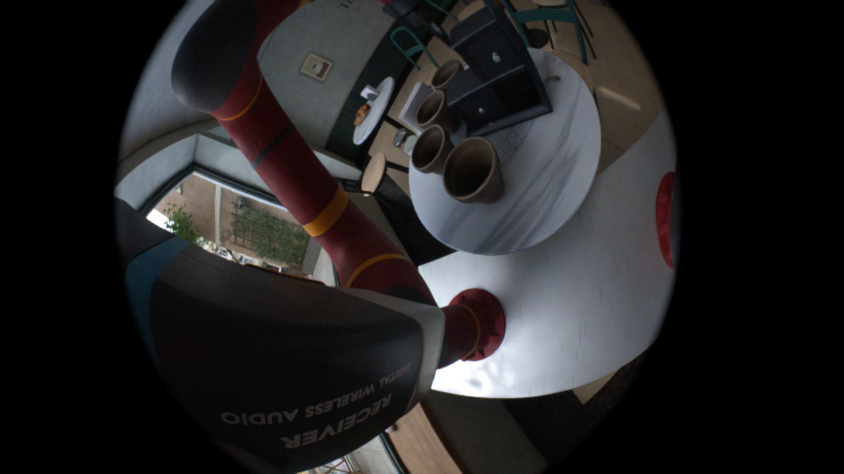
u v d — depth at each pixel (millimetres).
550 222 227
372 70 2843
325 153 2968
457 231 391
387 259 264
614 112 358
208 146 1050
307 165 266
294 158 250
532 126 282
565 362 180
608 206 203
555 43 668
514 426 325
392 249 298
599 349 117
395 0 256
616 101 323
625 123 295
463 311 356
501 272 416
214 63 59
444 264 586
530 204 265
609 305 144
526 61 180
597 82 427
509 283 387
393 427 421
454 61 410
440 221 442
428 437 313
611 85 324
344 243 314
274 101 225
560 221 211
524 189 281
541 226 239
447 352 220
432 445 280
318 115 2884
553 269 301
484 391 305
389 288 220
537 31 784
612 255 173
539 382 205
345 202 324
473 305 400
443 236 421
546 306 285
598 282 190
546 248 331
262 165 230
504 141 338
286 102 2514
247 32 68
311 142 3057
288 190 254
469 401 489
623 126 314
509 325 345
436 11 2505
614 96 328
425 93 489
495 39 181
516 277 377
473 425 363
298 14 1720
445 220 429
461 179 348
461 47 215
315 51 2275
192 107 73
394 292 216
